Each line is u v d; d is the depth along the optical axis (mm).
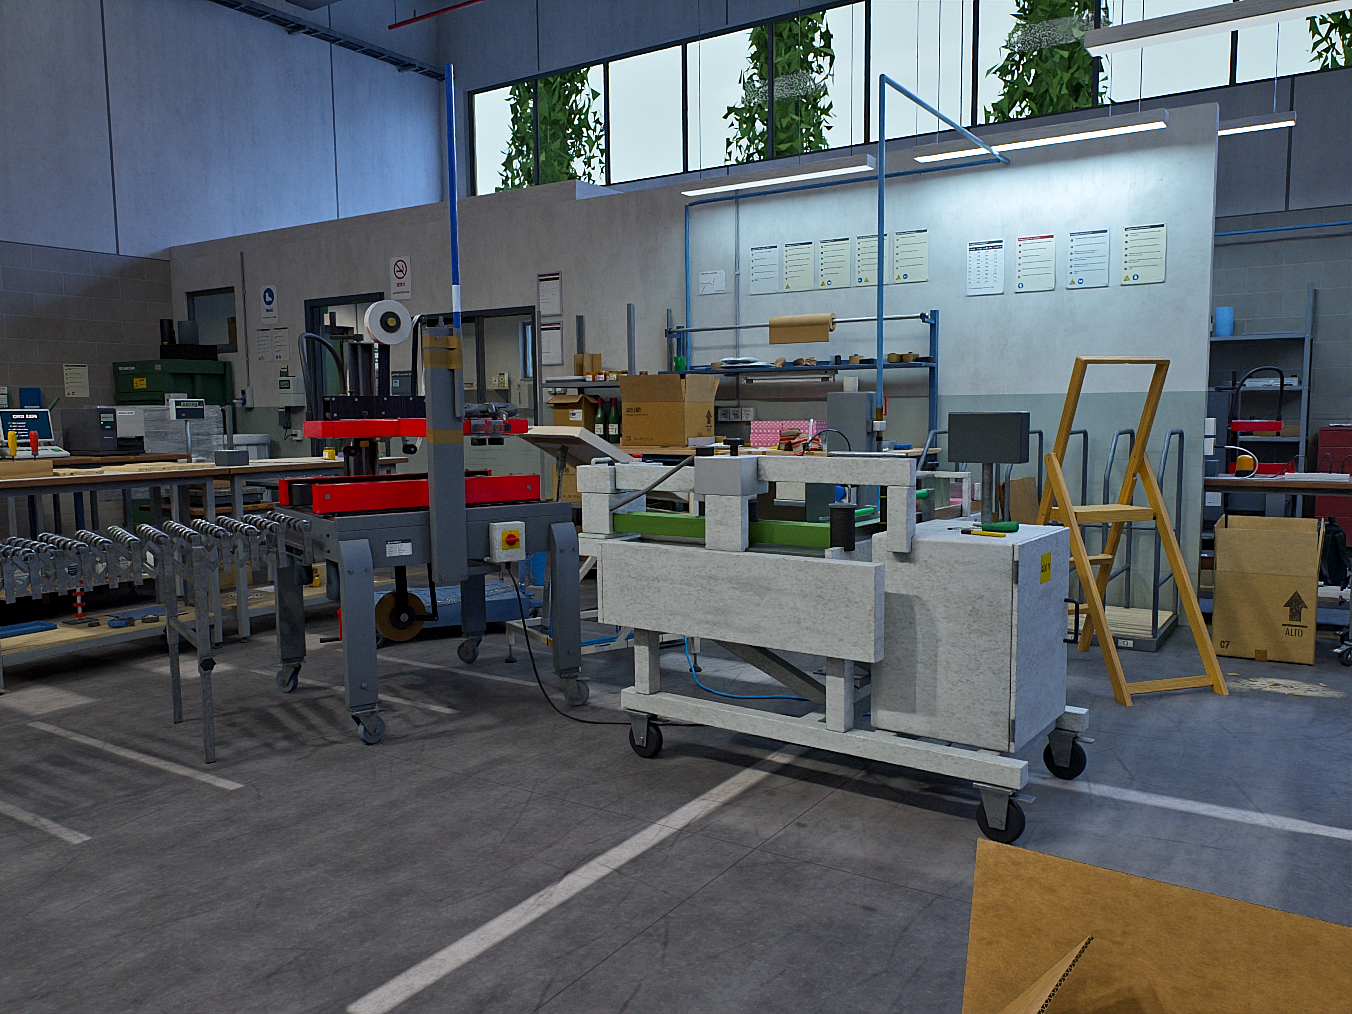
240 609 5152
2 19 8654
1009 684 2717
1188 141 5132
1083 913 796
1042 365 5612
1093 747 3453
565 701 4068
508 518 3834
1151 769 3240
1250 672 4393
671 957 2159
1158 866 2559
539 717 3859
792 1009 1968
